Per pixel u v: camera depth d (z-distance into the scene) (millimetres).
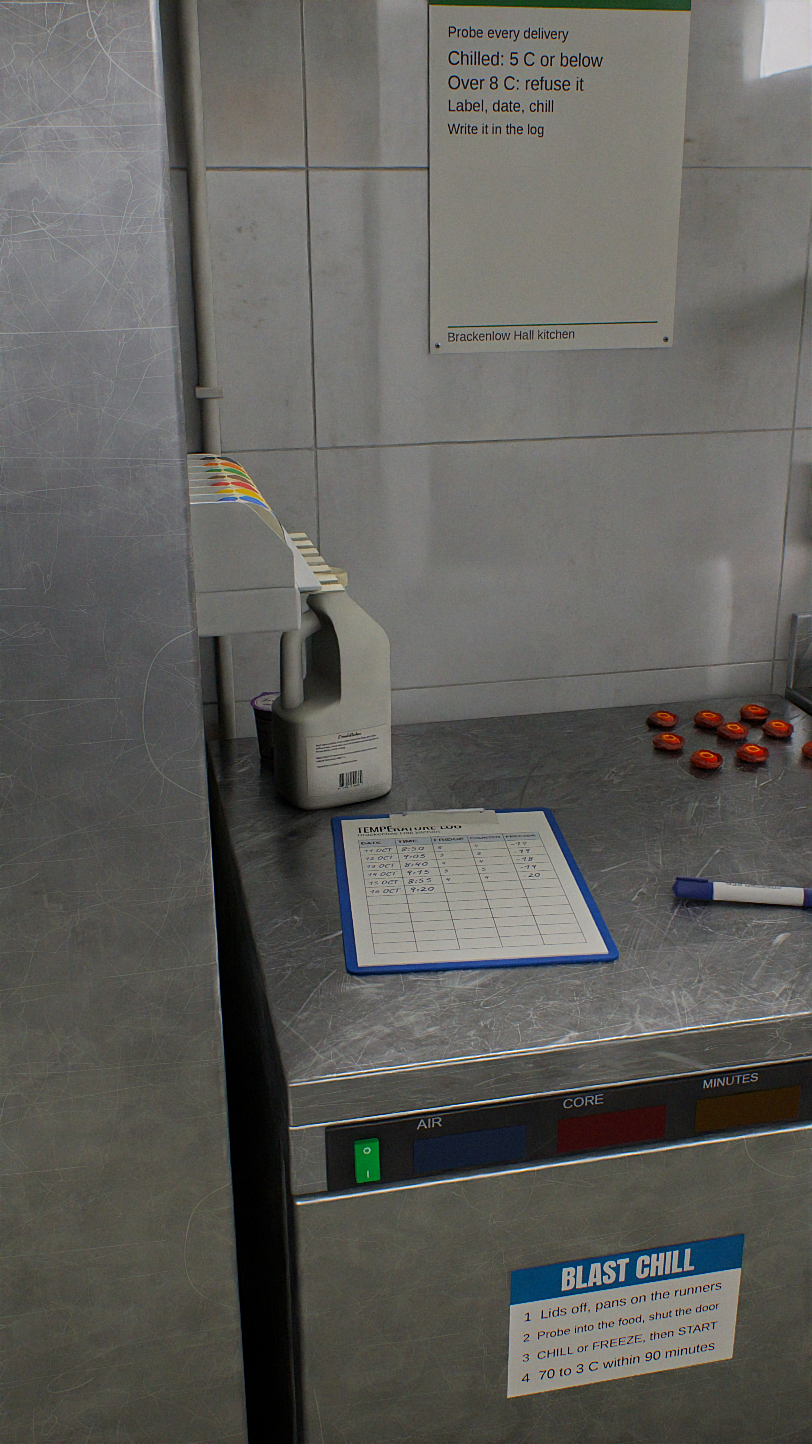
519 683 1753
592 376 1641
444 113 1505
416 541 1662
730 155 1590
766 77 1569
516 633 1729
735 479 1724
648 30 1521
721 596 1773
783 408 1707
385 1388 1109
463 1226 1072
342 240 1529
